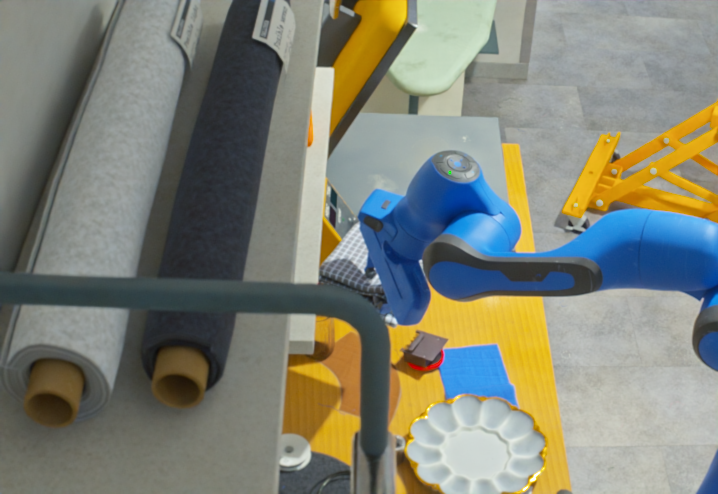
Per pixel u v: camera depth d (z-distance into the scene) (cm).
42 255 83.9
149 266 94.2
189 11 115.6
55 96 104.7
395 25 210.8
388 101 341.9
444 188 169.0
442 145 257.3
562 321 353.6
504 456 202.8
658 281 161.0
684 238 158.9
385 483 63.2
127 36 108.4
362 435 64.1
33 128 97.7
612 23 510.6
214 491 76.8
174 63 108.5
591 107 453.0
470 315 233.0
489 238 168.6
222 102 103.2
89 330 78.1
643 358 344.5
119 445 78.7
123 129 96.2
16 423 78.8
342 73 217.8
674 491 304.5
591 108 452.5
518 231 175.1
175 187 103.0
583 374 336.3
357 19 222.3
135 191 92.1
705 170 427.5
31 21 95.5
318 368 216.1
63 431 78.9
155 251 95.8
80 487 75.2
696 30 514.8
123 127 96.4
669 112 456.8
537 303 238.2
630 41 499.4
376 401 62.1
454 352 223.8
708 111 385.9
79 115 99.7
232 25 116.0
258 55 111.0
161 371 78.9
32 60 96.4
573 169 418.3
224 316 84.0
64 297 55.9
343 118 220.1
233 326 85.4
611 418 323.6
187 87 116.2
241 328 89.9
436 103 344.1
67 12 107.6
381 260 185.6
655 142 398.1
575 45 490.9
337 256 194.5
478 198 170.9
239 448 80.2
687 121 390.2
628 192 387.2
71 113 111.1
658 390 334.5
